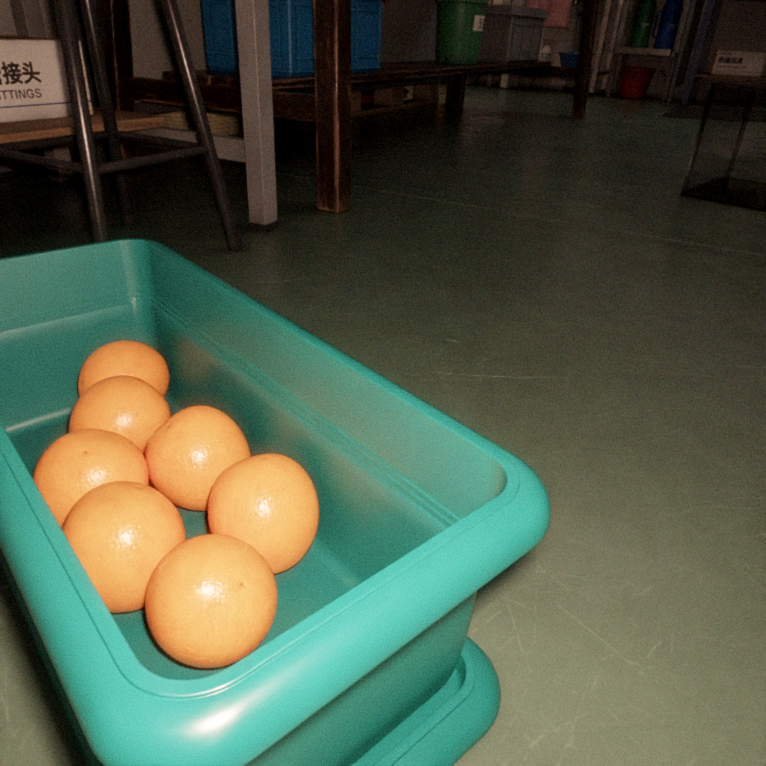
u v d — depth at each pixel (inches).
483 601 17.15
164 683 7.66
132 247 23.03
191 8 68.17
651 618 16.88
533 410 26.01
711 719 14.42
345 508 16.79
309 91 90.13
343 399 15.63
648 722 14.30
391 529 15.34
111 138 42.70
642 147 91.42
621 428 25.07
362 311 34.38
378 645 8.74
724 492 21.75
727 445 24.31
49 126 42.09
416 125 102.67
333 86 48.15
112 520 14.41
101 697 7.62
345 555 17.29
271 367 18.11
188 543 14.18
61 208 50.18
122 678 7.76
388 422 14.42
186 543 14.24
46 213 48.76
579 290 38.59
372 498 15.61
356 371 14.84
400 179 65.11
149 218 48.68
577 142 93.19
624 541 19.43
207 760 7.28
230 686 7.72
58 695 14.12
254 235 45.89
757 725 14.34
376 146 82.76
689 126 116.79
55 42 43.94
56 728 13.64
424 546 9.88
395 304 35.44
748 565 18.74
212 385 21.49
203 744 7.29
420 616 9.23
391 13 103.68
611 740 13.90
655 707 14.63
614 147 90.33
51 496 16.34
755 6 157.29
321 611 8.70
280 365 17.66
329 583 17.05
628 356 30.81
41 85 44.00
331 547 17.74
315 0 46.33
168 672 14.53
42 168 62.86
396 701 12.33
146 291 23.85
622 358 30.59
